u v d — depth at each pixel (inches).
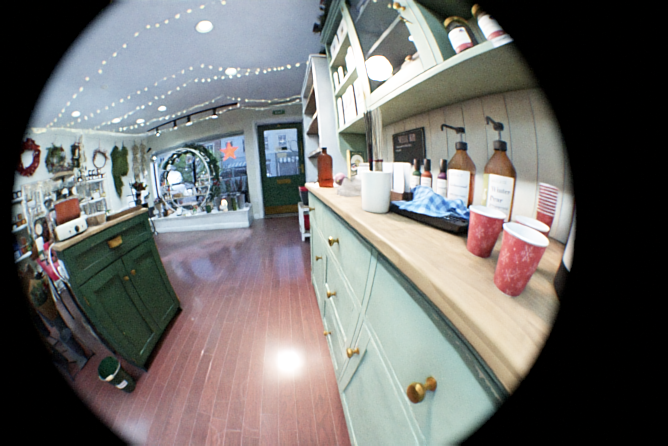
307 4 22.22
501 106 5.00
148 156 118.17
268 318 40.42
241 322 38.64
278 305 45.48
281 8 23.93
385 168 18.33
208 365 24.17
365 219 12.04
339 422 12.36
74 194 22.06
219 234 108.23
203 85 66.41
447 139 15.42
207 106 96.14
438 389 2.57
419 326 5.45
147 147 115.46
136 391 10.30
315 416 14.29
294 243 88.44
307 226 91.60
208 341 30.97
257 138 128.97
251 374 23.63
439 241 7.04
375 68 21.01
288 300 47.48
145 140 111.86
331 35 27.84
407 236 8.32
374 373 8.98
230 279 58.81
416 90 12.34
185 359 24.12
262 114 117.88
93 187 58.21
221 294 50.02
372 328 10.59
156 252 33.97
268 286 54.72
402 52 14.51
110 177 74.89
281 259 72.86
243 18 26.41
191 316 38.53
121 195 88.66
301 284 54.92
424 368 4.06
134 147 97.44
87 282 11.72
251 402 17.14
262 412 15.21
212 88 72.76
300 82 81.58
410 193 15.63
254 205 138.23
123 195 91.04
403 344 6.31
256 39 39.39
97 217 17.03
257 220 135.65
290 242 90.03
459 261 4.91
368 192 13.29
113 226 20.49
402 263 6.62
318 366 25.41
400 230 9.29
